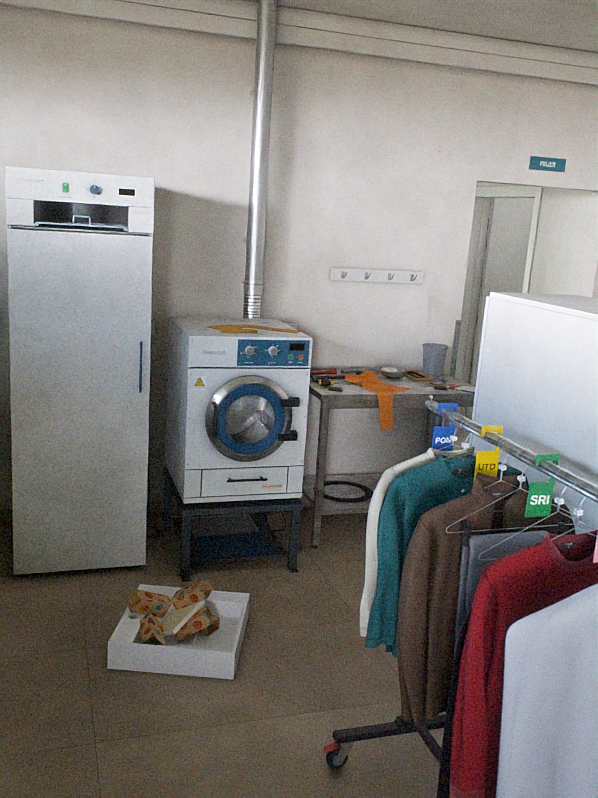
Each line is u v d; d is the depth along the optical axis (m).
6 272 4.125
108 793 2.478
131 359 3.687
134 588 3.784
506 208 6.998
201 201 4.338
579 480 1.800
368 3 3.995
